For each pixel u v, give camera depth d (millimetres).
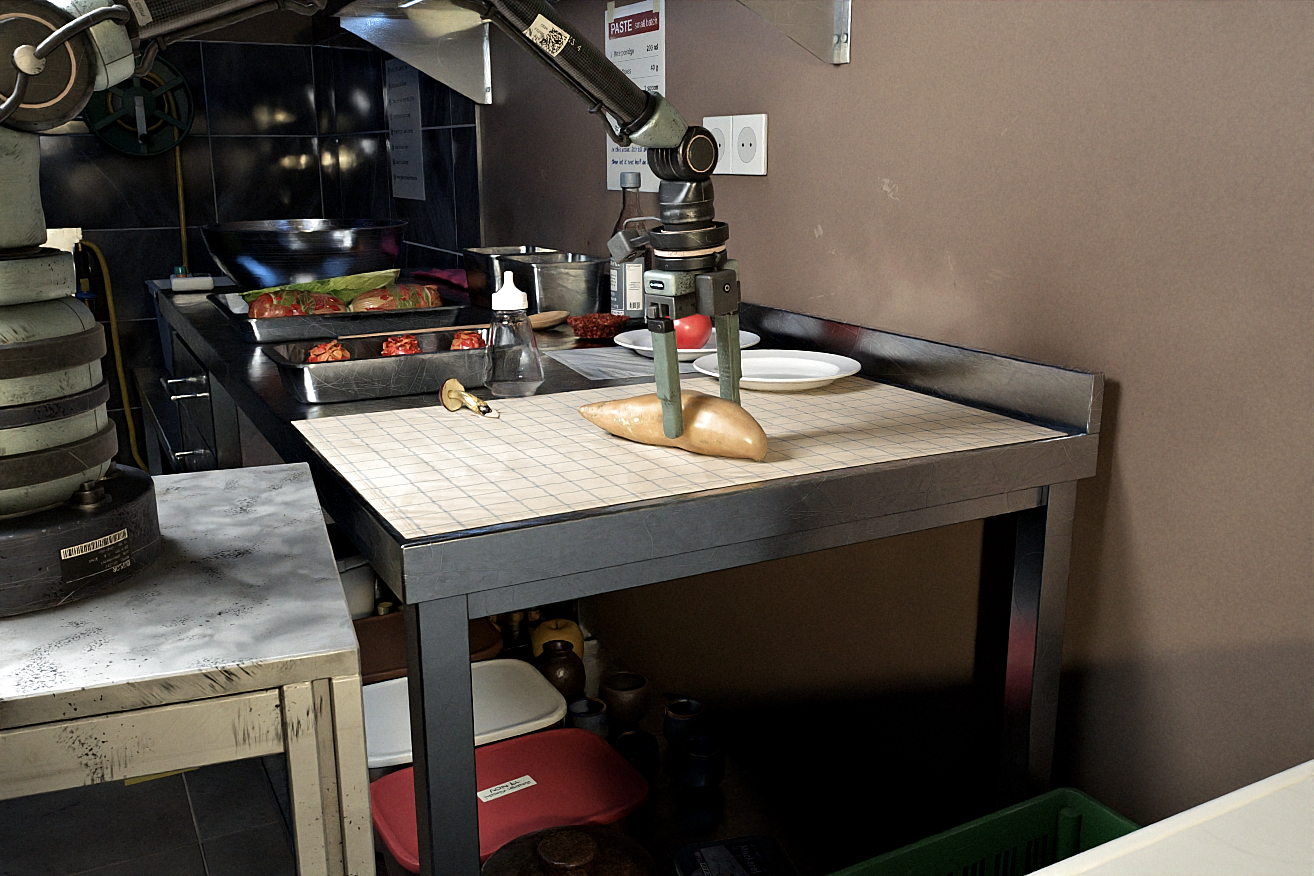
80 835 1964
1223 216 1003
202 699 567
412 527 840
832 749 1645
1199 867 457
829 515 982
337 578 680
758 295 1677
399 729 1594
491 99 2537
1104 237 1119
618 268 1793
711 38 1708
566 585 896
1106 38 1089
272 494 848
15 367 619
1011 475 1078
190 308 2053
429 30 2457
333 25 3721
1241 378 1006
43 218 661
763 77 1601
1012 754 1214
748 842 1532
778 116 1580
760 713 1813
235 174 3961
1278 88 945
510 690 1710
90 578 650
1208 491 1049
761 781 1756
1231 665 1049
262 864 1884
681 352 1466
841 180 1473
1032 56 1172
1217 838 477
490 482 955
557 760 1512
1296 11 924
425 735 856
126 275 3864
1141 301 1089
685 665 2025
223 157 3931
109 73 664
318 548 731
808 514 971
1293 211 947
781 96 1568
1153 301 1078
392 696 1691
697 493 926
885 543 1481
